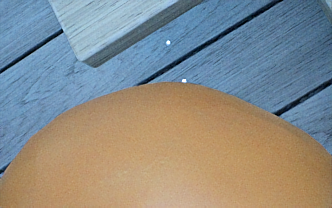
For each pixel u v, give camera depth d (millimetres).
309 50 973
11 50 1095
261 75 987
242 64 996
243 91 991
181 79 1017
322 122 957
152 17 560
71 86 1060
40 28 1086
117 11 565
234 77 997
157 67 1029
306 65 972
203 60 1012
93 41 567
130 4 563
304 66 973
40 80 1075
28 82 1080
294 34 982
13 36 1097
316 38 973
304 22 980
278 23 990
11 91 1086
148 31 582
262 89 984
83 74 1058
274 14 993
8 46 1097
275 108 977
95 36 567
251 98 987
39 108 1070
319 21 974
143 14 559
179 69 1019
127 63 1041
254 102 985
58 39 1075
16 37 1095
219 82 1002
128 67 1040
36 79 1077
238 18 1006
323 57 967
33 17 1092
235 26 1017
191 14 1025
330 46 966
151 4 558
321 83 964
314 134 958
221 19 1012
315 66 969
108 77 1047
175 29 1028
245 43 999
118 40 568
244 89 991
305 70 972
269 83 983
